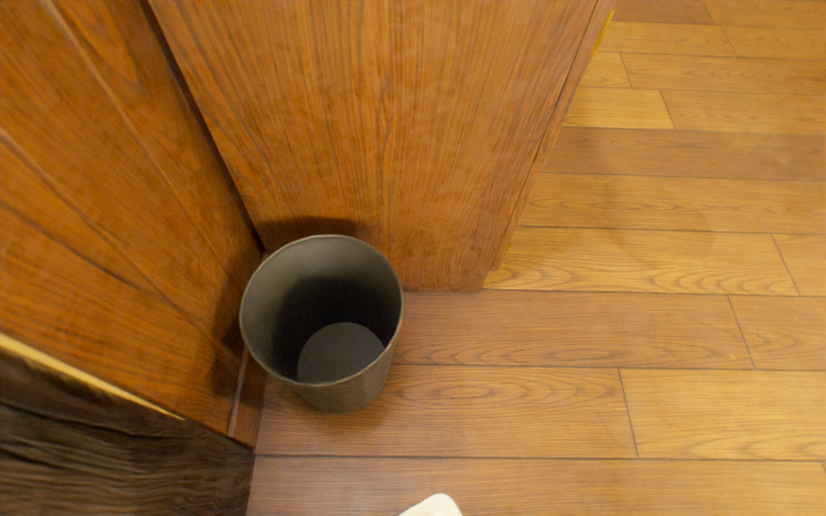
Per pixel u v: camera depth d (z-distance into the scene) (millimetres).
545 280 993
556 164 1166
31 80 307
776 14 1559
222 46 461
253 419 776
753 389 889
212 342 627
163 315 486
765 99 1331
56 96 329
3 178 286
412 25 441
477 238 778
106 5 381
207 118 545
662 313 964
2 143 290
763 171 1185
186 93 529
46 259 323
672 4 1563
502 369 888
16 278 298
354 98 518
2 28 283
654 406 864
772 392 888
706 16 1535
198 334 574
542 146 590
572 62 482
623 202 1112
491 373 883
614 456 816
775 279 1019
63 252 339
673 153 1204
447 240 784
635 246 1048
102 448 376
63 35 339
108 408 383
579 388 876
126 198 417
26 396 296
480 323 935
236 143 582
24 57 300
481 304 957
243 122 551
